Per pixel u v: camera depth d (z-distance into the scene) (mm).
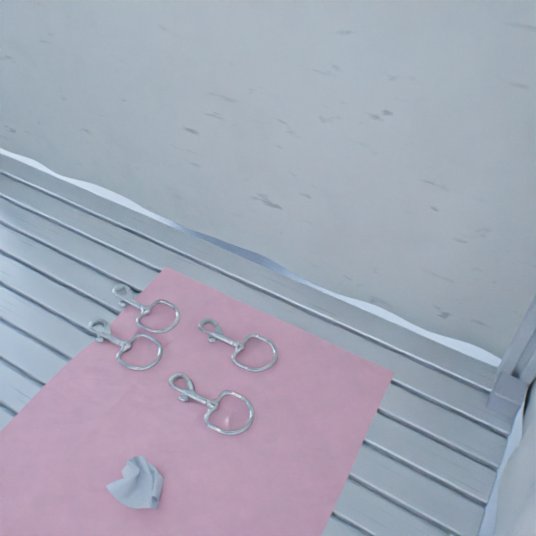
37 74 1081
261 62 822
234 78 857
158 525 725
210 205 1041
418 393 855
